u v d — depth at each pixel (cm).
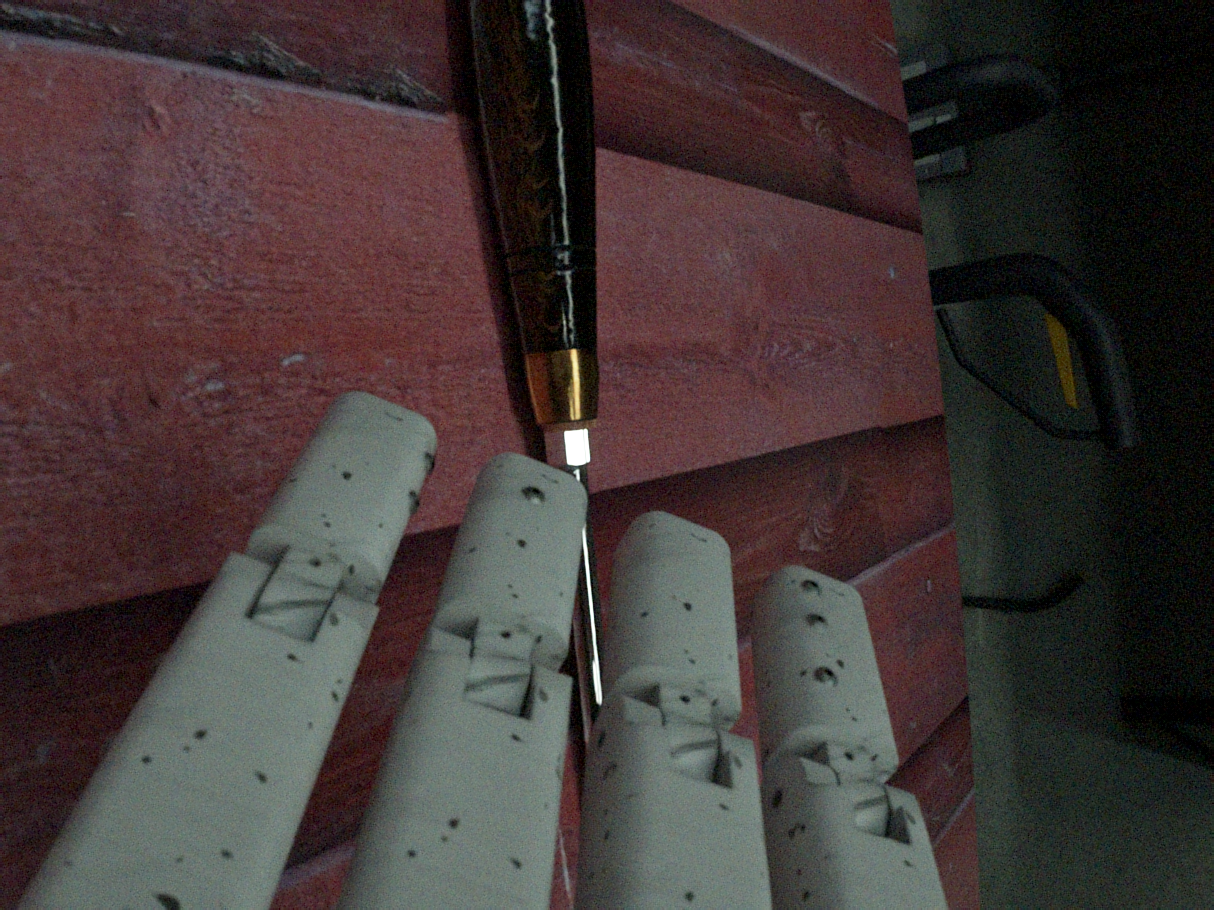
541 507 10.8
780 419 31.9
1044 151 98.1
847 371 36.7
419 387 19.4
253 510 16.2
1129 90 91.7
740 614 29.0
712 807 8.2
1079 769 104.7
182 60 15.5
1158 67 88.0
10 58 13.2
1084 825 105.0
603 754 9.0
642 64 26.8
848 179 38.5
